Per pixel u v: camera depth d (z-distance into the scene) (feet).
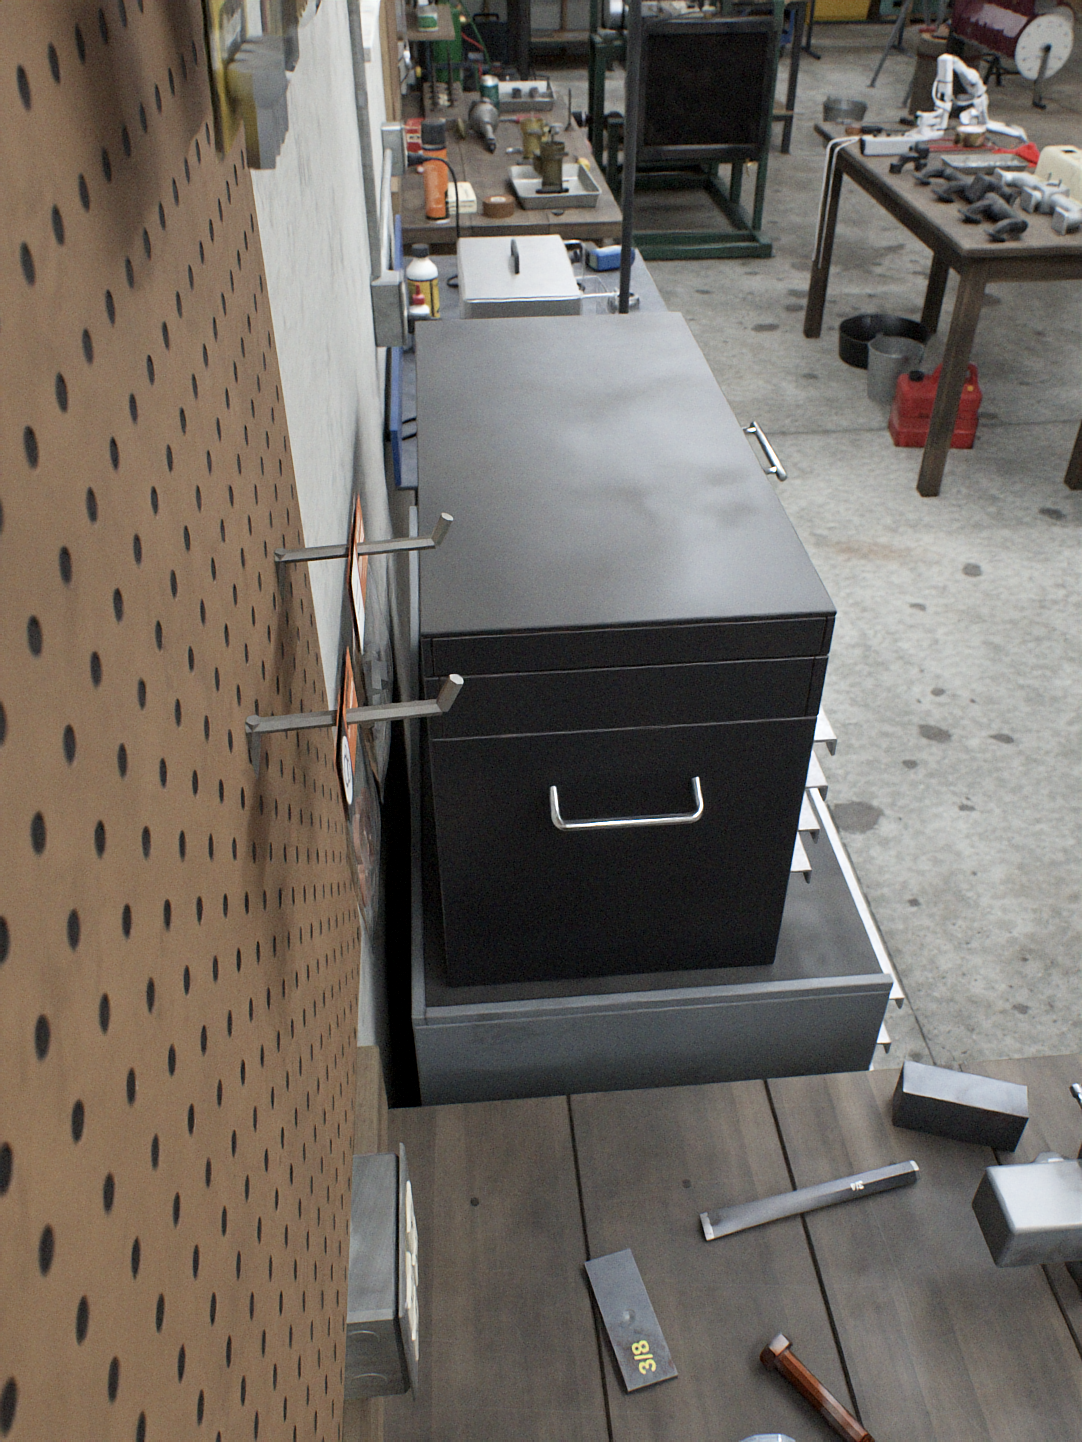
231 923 1.245
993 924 7.932
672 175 23.089
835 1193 3.131
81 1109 0.747
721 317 16.951
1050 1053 7.126
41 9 0.797
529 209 10.725
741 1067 3.919
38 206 0.767
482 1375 2.813
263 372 1.700
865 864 8.376
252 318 1.628
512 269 6.607
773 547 3.221
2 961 0.636
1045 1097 3.402
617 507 3.403
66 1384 0.693
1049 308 17.191
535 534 3.282
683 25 17.277
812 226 20.406
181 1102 0.995
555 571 3.127
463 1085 3.842
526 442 3.740
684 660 3.028
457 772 3.192
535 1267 3.017
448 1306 2.941
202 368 1.265
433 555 3.195
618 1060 3.834
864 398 14.706
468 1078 3.821
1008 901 8.094
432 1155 3.265
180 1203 0.973
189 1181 1.006
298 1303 1.526
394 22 11.940
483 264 6.677
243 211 1.605
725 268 18.659
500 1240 3.074
